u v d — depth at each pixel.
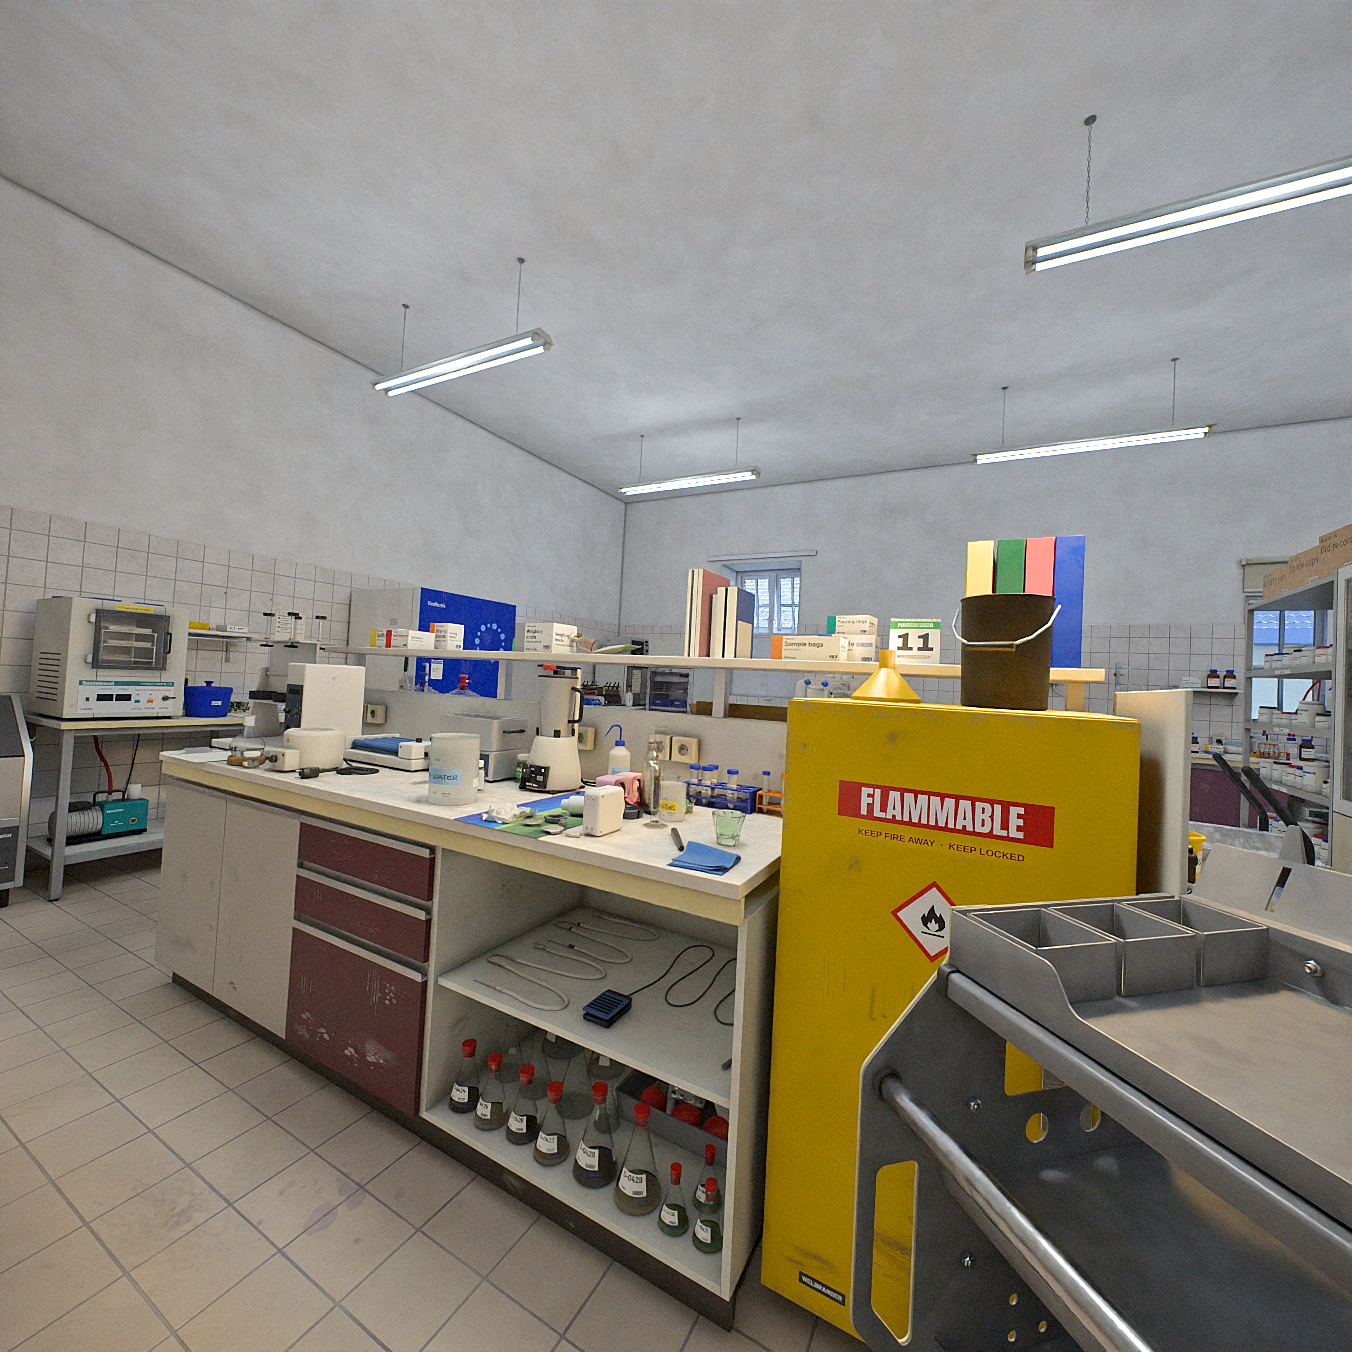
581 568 7.663
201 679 4.041
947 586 6.409
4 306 3.199
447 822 1.476
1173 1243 0.607
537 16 2.267
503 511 6.437
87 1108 1.637
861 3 2.168
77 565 3.480
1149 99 2.457
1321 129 2.545
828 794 1.174
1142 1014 0.573
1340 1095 0.466
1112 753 0.958
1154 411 5.056
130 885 3.216
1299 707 3.235
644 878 1.209
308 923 1.812
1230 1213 0.647
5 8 2.339
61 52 2.500
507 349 3.559
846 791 1.157
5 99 2.728
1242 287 3.520
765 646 7.903
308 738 1.985
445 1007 1.581
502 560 6.448
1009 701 1.220
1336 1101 0.459
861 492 6.902
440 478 5.705
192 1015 2.085
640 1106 1.329
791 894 1.200
